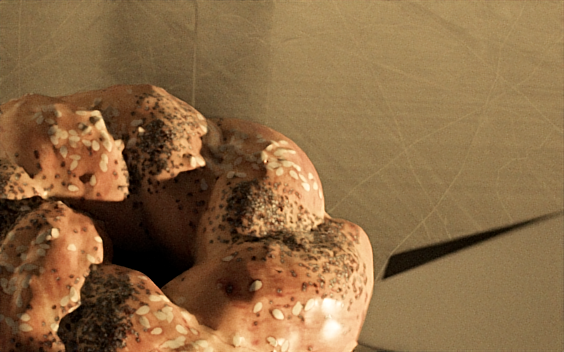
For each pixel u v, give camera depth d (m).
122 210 0.260
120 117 0.266
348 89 0.317
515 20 0.341
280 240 0.254
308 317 0.246
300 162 0.268
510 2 0.345
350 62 0.322
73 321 0.236
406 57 0.326
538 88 0.327
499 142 0.314
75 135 0.260
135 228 0.263
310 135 0.306
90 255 0.247
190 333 0.237
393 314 0.064
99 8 0.321
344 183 0.299
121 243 0.267
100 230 0.254
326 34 0.327
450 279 0.056
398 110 0.315
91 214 0.259
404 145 0.309
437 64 0.327
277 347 0.244
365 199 0.297
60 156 0.259
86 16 0.318
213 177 0.262
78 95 0.279
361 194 0.298
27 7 0.317
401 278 0.066
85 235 0.250
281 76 0.316
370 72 0.321
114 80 0.307
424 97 0.319
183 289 0.247
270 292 0.244
